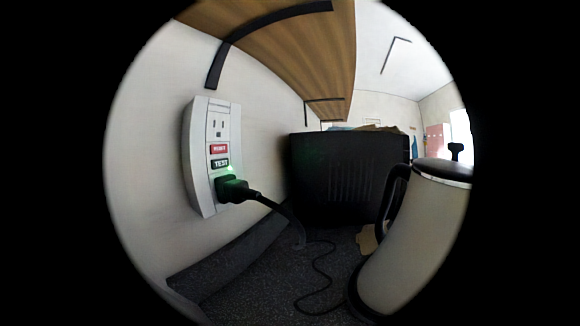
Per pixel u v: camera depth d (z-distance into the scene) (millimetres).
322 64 231
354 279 90
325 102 556
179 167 97
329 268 150
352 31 69
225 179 111
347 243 216
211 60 102
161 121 63
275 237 274
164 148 74
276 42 143
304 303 67
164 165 75
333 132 269
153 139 55
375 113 2305
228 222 167
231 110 129
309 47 161
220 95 147
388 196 144
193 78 88
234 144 139
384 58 716
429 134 980
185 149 90
